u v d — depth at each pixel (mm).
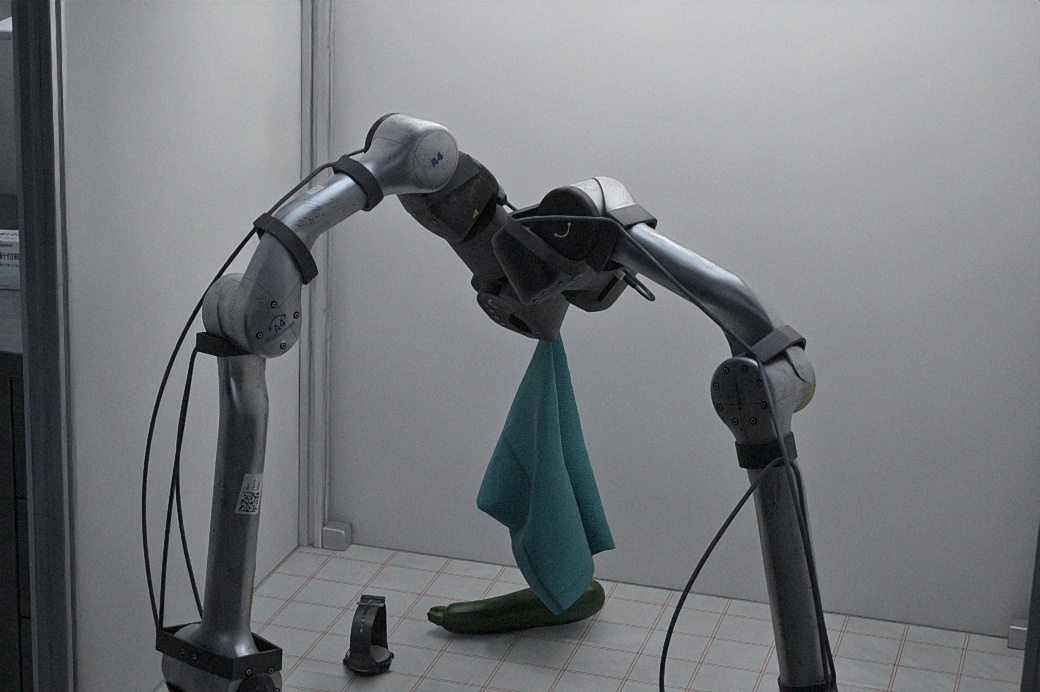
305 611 2528
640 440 2581
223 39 2308
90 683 2173
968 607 2529
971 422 2467
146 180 2164
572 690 2361
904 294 2447
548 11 2467
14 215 3500
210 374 2378
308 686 2348
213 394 2393
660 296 2525
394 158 2067
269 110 2455
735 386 1888
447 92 2526
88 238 2056
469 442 2641
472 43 2501
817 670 1934
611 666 2420
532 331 2307
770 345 1888
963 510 2498
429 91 2531
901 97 2388
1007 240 2400
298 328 2023
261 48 2412
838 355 2487
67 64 1975
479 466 2646
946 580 2527
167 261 2235
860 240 2444
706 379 2538
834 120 2414
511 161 2528
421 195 2115
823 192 2440
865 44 2382
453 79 2519
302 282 2035
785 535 1914
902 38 2370
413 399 2645
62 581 2023
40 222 1933
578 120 2493
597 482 2610
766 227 2468
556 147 2509
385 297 2618
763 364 1878
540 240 1985
